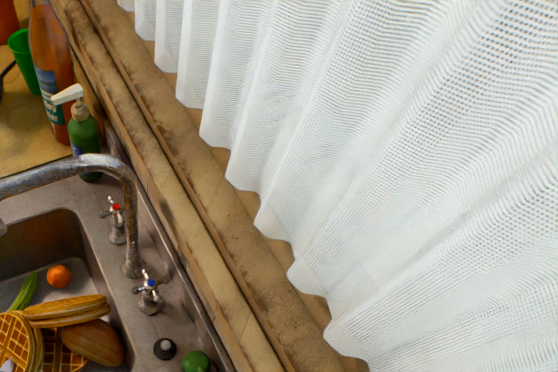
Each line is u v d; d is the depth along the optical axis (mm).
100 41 608
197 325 626
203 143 497
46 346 788
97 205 751
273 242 421
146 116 540
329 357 387
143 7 459
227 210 458
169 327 651
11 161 803
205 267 453
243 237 443
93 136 671
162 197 496
